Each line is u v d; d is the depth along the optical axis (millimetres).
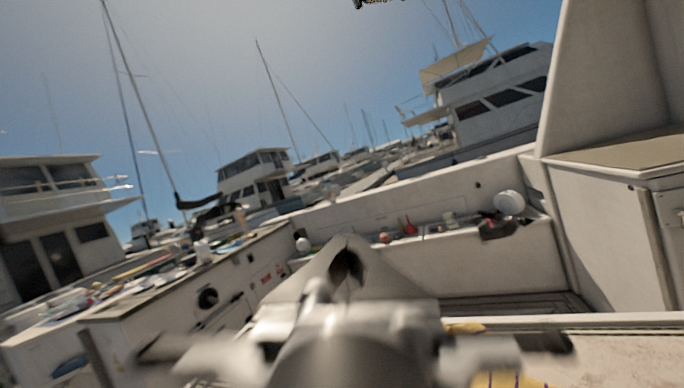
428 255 1591
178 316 1250
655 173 625
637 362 319
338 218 2140
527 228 1340
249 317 1624
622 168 703
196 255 1654
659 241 650
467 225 1537
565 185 1071
